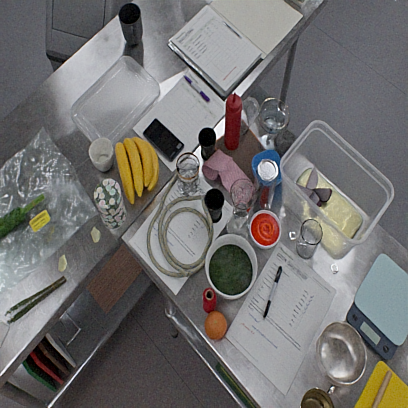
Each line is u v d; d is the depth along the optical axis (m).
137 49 1.637
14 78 2.773
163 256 1.301
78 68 1.602
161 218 1.338
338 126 2.604
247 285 1.224
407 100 2.679
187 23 1.659
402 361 1.175
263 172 1.219
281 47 1.636
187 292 1.256
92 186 1.400
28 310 1.233
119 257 1.949
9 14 3.005
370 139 2.565
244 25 1.680
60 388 1.729
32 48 2.876
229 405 1.983
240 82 1.568
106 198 1.254
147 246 1.303
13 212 1.327
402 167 2.486
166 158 1.437
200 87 1.557
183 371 2.044
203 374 2.038
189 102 1.530
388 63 2.800
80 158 1.443
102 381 2.029
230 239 1.259
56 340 1.622
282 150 1.417
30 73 2.789
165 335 2.112
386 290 1.234
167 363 2.059
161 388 2.015
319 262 1.290
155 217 1.341
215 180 1.406
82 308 1.859
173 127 1.487
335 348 1.168
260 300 1.242
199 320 1.223
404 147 2.541
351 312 1.215
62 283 1.259
